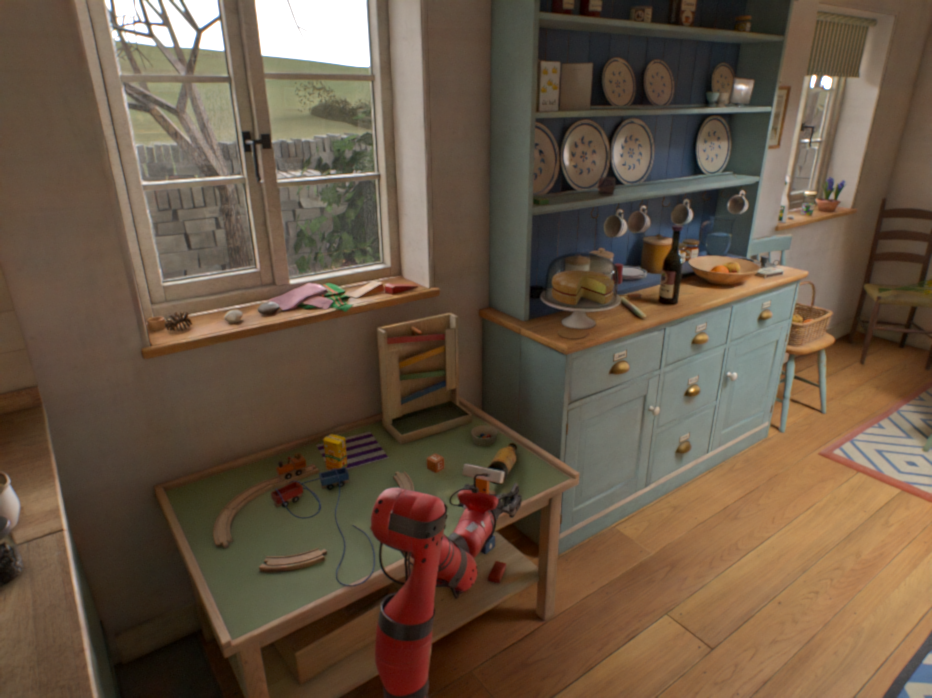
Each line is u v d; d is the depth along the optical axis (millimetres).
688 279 2690
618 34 2303
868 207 4093
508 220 2134
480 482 1365
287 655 1666
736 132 2859
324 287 2080
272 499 1711
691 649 1946
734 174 2868
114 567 1801
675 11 2318
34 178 1409
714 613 2081
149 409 1720
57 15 1345
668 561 2313
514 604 2118
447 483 1824
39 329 1504
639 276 2571
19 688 805
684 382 2497
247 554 1543
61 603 940
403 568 1521
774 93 2681
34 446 1360
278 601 1400
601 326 2145
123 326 1614
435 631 1805
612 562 2308
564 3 1970
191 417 1799
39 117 1380
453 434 2088
